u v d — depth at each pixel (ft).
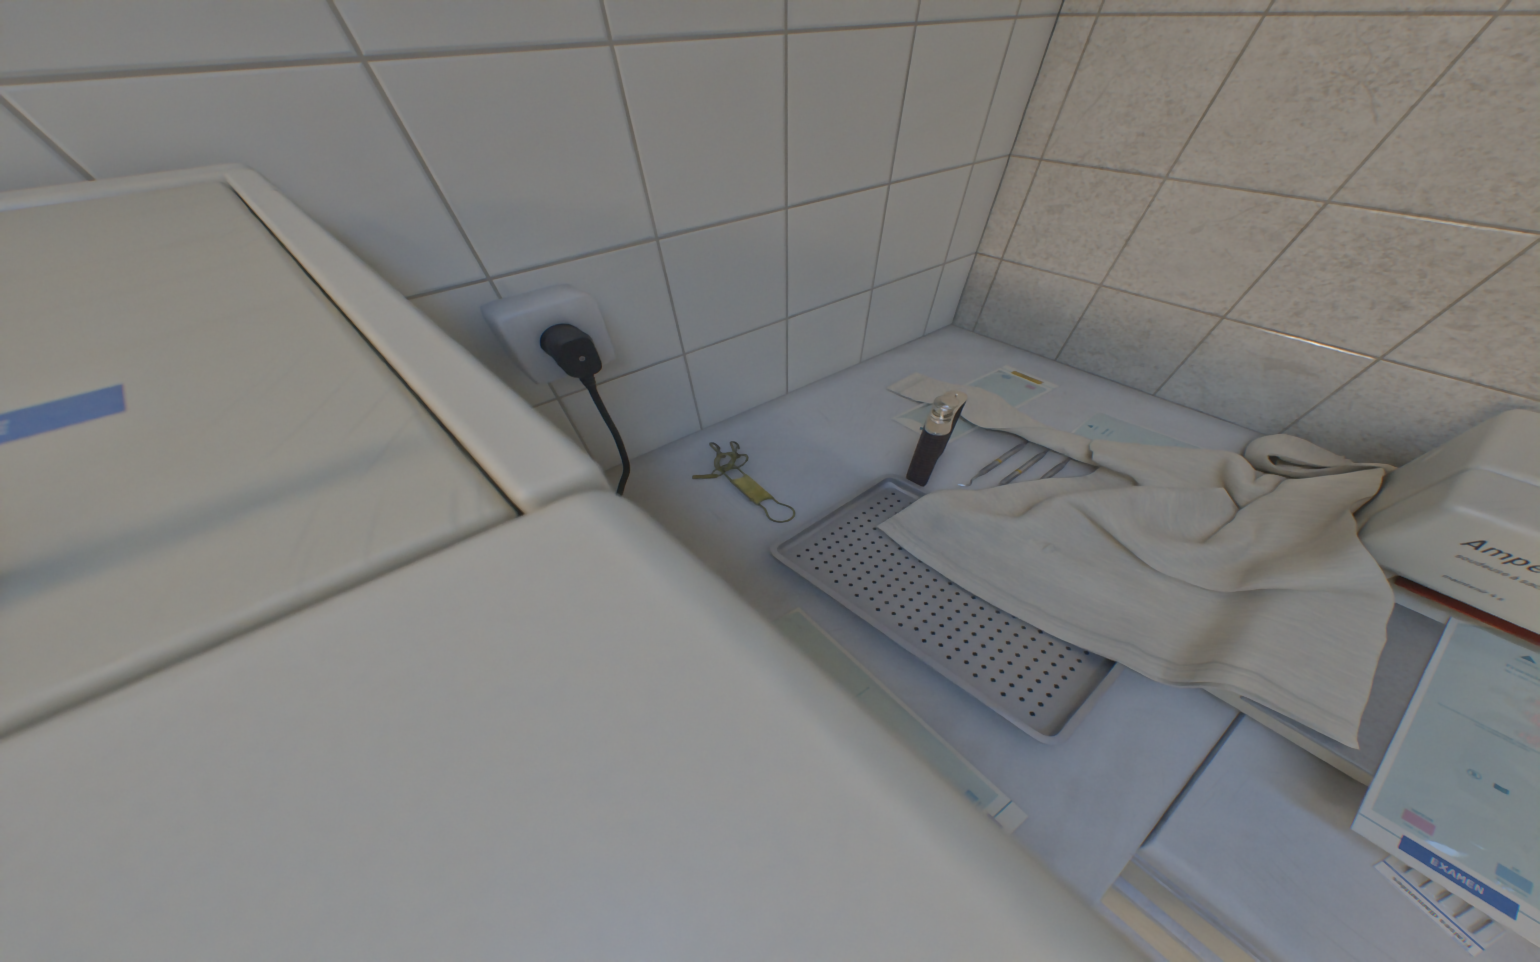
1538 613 1.141
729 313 1.860
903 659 1.459
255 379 0.363
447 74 0.988
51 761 0.171
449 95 1.011
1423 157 1.425
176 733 0.177
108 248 0.576
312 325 0.424
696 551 1.761
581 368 1.411
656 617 0.206
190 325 0.429
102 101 0.787
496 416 0.309
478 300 1.317
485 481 0.286
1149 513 1.684
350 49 0.895
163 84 0.808
